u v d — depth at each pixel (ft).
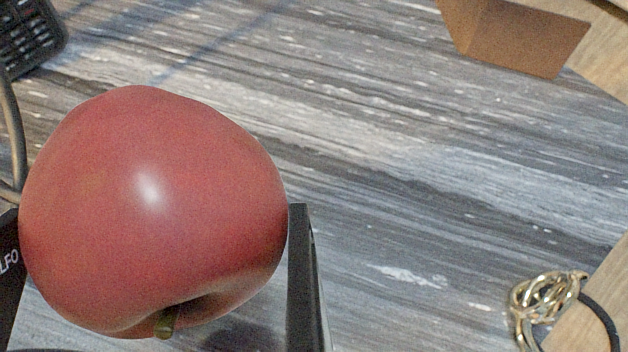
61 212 0.325
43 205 0.337
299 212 0.395
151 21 1.204
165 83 1.107
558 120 1.103
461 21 1.158
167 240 0.314
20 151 0.926
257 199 0.366
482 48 1.155
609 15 1.297
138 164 0.321
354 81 1.135
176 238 0.316
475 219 0.967
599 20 1.285
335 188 0.988
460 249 0.933
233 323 0.844
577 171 1.035
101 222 0.313
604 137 1.085
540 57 1.121
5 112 0.904
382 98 1.113
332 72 1.146
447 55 1.191
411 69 1.162
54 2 1.222
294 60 1.160
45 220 0.333
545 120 1.102
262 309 0.858
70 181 0.328
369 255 0.918
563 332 0.865
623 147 1.073
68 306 0.337
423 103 1.111
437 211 0.972
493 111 1.108
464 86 1.142
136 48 1.157
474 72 1.166
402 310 0.868
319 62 1.160
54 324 0.829
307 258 0.319
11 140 0.920
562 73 1.177
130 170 0.319
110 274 0.316
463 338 0.848
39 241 0.335
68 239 0.321
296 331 0.244
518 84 1.153
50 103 1.064
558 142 1.072
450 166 1.027
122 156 0.324
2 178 0.961
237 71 1.134
